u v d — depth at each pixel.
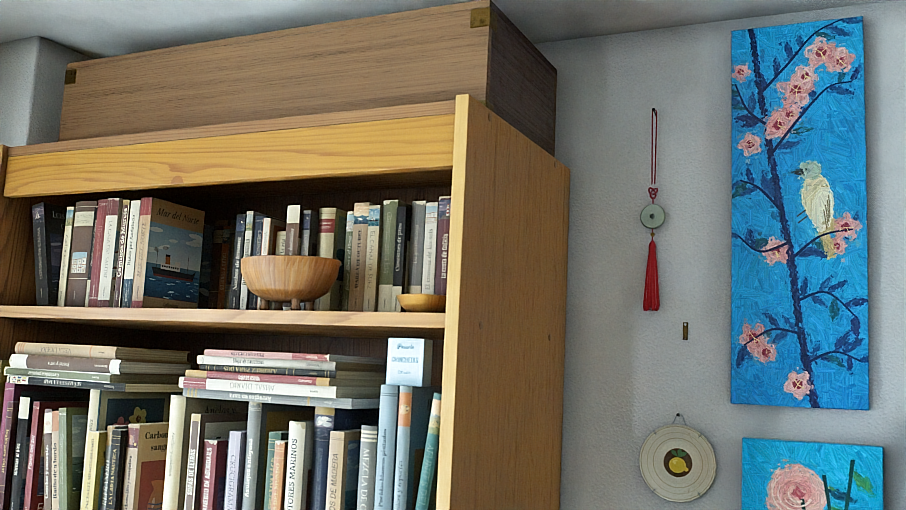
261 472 1.228
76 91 1.590
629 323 1.434
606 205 1.478
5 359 1.510
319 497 1.164
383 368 1.309
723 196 1.396
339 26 1.356
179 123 1.470
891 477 1.238
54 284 1.505
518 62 1.351
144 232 1.416
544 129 1.460
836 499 1.240
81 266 1.479
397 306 1.282
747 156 1.363
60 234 1.542
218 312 1.275
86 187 1.420
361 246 1.329
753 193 1.352
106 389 1.349
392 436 1.123
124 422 1.409
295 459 1.170
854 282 1.275
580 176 1.506
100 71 1.570
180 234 1.478
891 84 1.309
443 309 1.159
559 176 1.446
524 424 1.286
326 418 1.176
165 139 1.357
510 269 1.243
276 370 1.209
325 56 1.359
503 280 1.219
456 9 1.271
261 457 1.229
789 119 1.341
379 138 1.185
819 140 1.319
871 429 1.258
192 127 1.336
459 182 1.109
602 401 1.436
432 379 1.552
